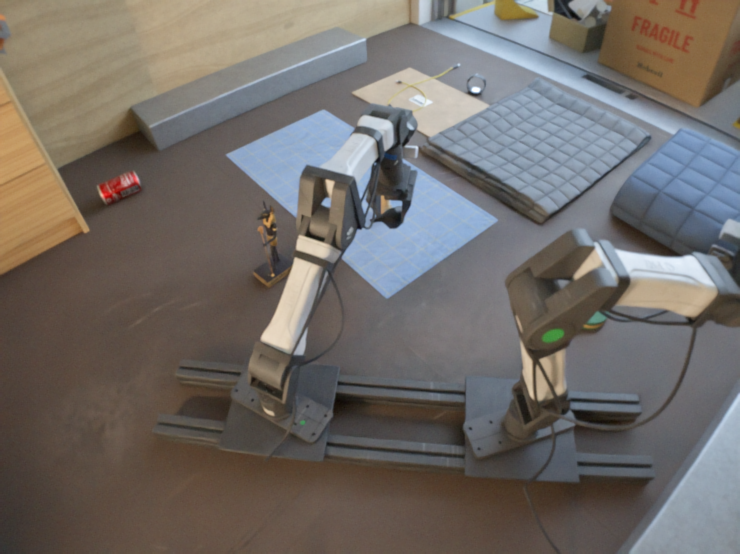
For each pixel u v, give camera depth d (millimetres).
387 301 1127
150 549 781
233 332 1088
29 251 1270
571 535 769
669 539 663
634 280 529
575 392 904
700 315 583
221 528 805
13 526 802
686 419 889
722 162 1247
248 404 905
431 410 941
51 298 1180
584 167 1400
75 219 1314
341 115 1686
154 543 788
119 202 1427
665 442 863
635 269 536
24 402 980
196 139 1635
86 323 1121
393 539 784
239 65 1786
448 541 777
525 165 1418
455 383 977
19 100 1379
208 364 986
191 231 1321
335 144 1565
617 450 861
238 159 1537
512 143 1497
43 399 985
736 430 766
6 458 893
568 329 549
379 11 2092
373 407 951
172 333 1092
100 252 1284
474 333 1056
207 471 875
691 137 1328
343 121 1659
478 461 822
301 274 822
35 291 1199
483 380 927
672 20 1569
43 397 988
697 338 1011
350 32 1941
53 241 1304
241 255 1249
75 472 875
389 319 1093
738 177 1203
